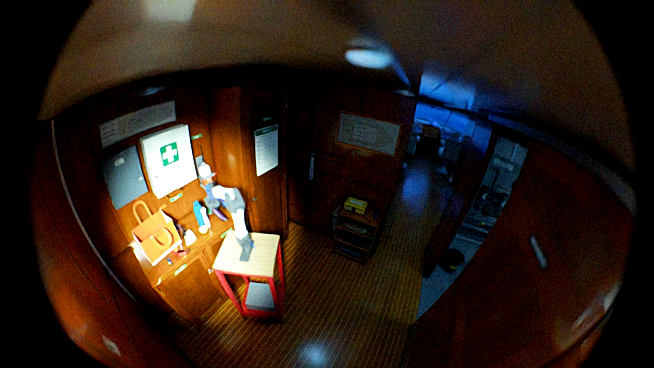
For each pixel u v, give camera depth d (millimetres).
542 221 431
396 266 2271
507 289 513
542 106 304
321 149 2126
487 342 442
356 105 1757
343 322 1585
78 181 370
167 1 90
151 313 959
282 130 1658
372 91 1634
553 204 379
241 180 1421
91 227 486
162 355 502
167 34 203
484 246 894
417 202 3710
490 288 650
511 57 174
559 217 328
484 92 616
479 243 2064
